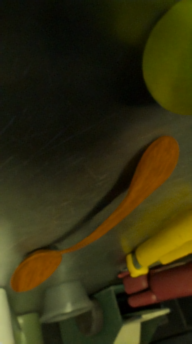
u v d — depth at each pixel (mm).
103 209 223
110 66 110
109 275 439
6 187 161
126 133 148
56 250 254
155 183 169
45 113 121
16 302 421
